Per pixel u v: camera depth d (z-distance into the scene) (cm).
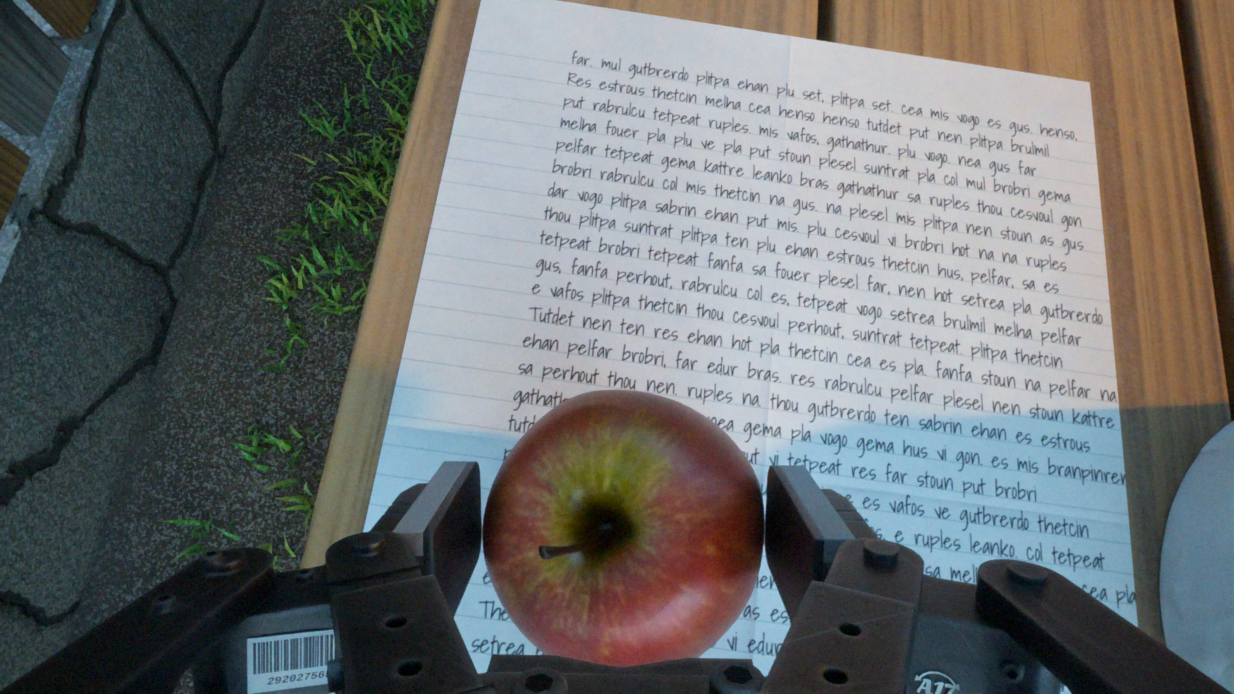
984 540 19.5
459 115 22.3
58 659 7.9
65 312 76.1
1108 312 21.7
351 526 18.5
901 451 20.1
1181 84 24.5
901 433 20.2
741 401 20.2
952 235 22.2
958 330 21.2
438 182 21.6
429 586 8.6
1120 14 25.2
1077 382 21.0
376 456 19.1
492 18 23.4
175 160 91.5
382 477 18.9
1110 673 7.8
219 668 9.7
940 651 9.8
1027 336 21.3
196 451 90.8
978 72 24.1
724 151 22.5
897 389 20.6
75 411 79.7
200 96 94.9
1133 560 19.6
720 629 13.6
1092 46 24.7
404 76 108.9
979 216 22.4
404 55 109.9
